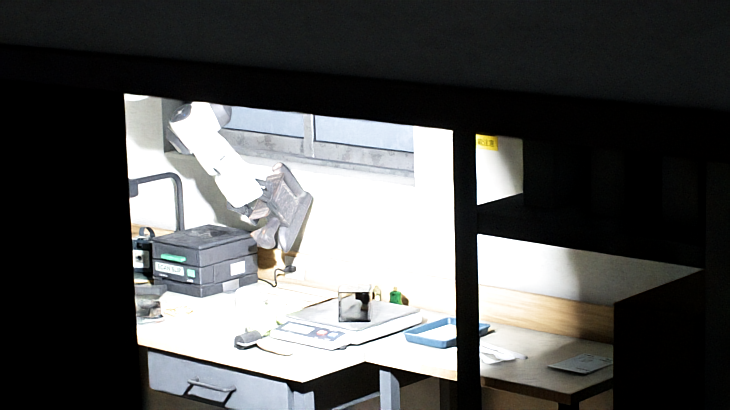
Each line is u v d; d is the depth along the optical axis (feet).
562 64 2.924
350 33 3.187
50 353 4.090
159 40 3.484
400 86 3.103
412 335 16.083
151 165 19.310
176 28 3.450
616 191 7.874
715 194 7.021
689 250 7.430
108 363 4.212
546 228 7.855
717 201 7.021
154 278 18.126
